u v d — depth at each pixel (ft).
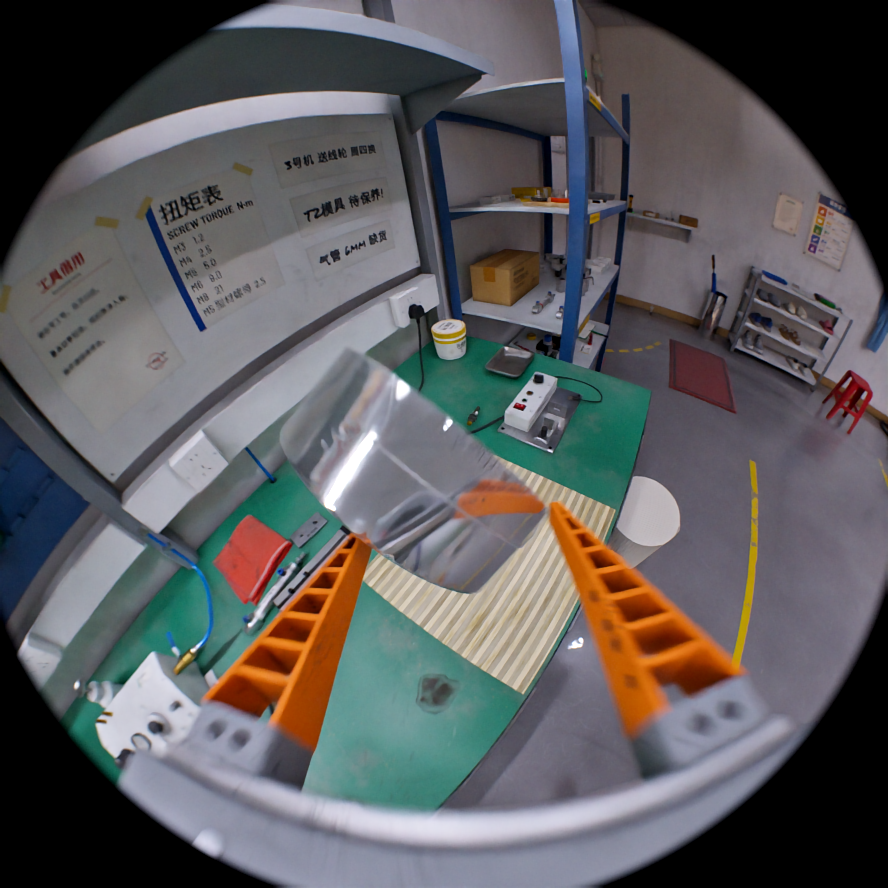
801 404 4.812
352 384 0.336
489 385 2.580
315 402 0.362
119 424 1.123
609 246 8.192
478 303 3.392
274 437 2.223
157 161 0.697
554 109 1.752
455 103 1.634
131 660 1.152
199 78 0.421
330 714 1.067
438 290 2.847
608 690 2.612
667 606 0.180
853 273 2.567
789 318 5.134
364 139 1.526
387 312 2.385
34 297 0.499
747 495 3.806
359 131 1.459
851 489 2.867
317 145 1.322
